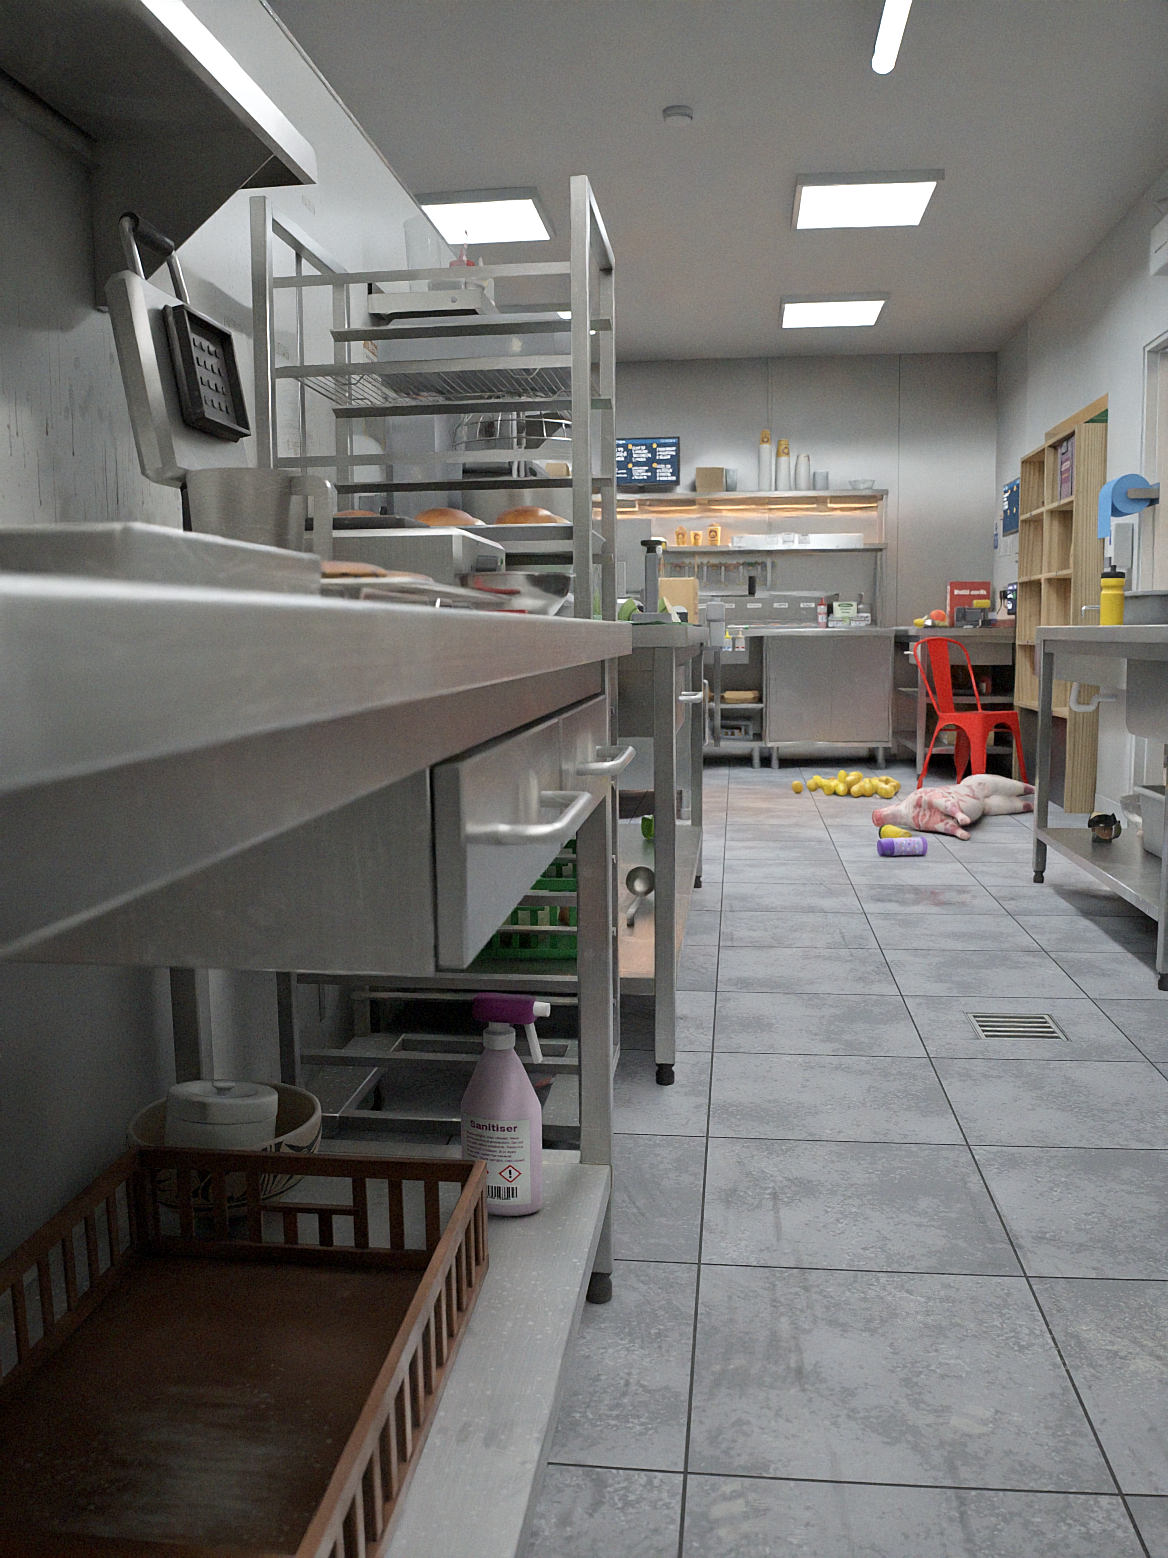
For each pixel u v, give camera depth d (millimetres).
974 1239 1797
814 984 3131
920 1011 2895
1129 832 4184
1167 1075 2445
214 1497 967
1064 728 6125
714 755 8743
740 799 6600
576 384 1725
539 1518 1228
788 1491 1263
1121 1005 2912
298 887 744
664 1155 2112
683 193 5199
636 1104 2344
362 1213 1333
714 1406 1411
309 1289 1290
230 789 411
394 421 2404
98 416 1526
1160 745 5345
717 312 7190
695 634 2735
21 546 456
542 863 1026
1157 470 5197
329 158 2379
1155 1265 1705
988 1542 1180
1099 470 5783
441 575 1295
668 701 2346
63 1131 1455
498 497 2365
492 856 815
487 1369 1154
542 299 6877
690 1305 1632
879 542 8366
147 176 1479
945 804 5343
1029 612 7025
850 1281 1686
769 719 8654
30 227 1364
